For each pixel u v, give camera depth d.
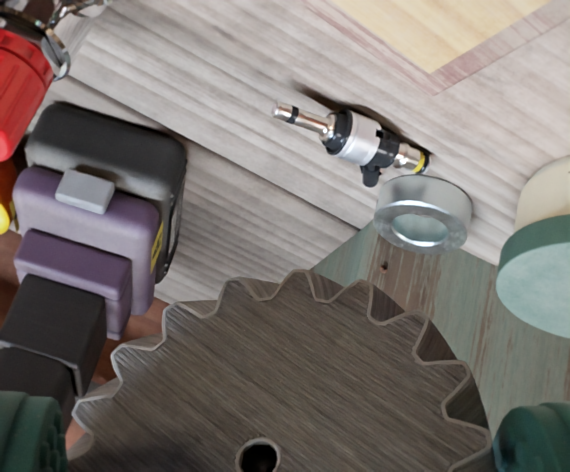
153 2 0.343
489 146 0.367
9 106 0.288
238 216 0.474
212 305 0.131
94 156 0.405
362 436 0.110
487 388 0.419
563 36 0.304
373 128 0.361
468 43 0.297
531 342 0.440
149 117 0.420
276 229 0.475
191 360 0.123
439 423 0.108
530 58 0.317
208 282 0.556
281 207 0.454
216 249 0.514
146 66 0.380
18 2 0.297
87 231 0.408
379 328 0.119
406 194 0.393
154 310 0.602
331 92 0.364
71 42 0.310
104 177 0.406
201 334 0.126
